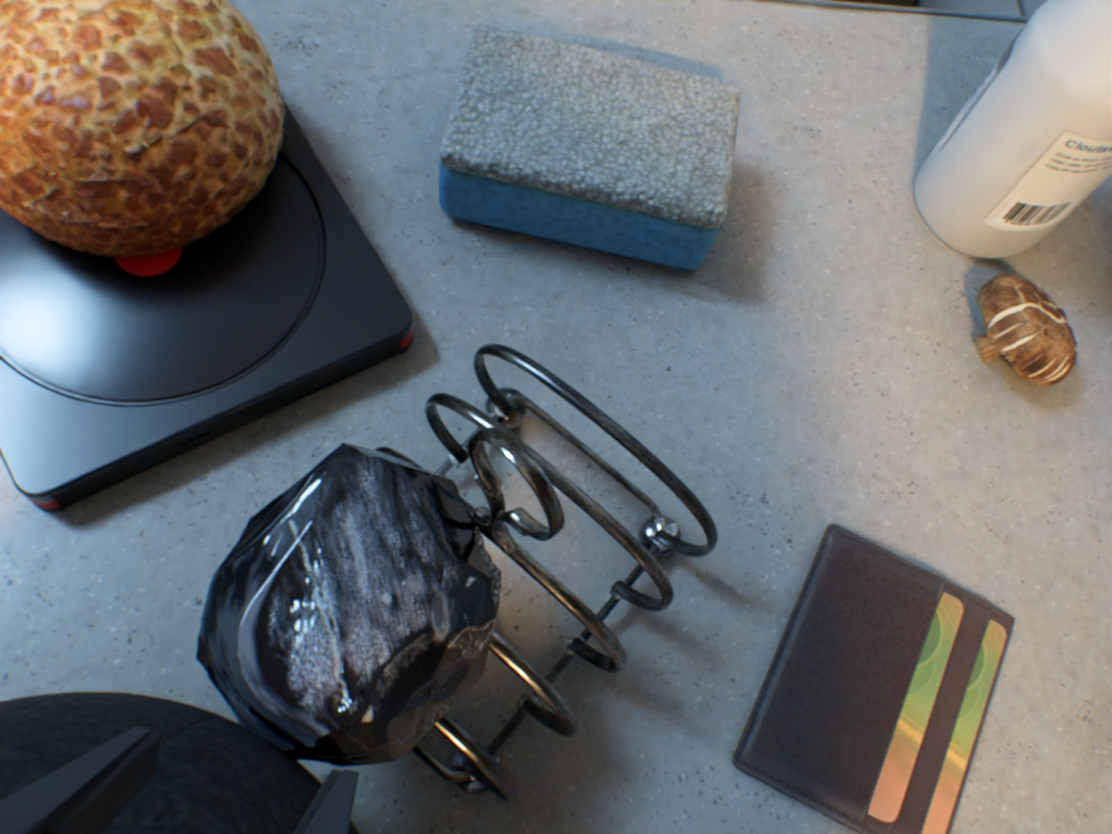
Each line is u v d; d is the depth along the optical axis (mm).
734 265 413
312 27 424
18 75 310
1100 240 449
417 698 247
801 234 424
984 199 401
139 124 314
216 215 346
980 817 346
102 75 312
